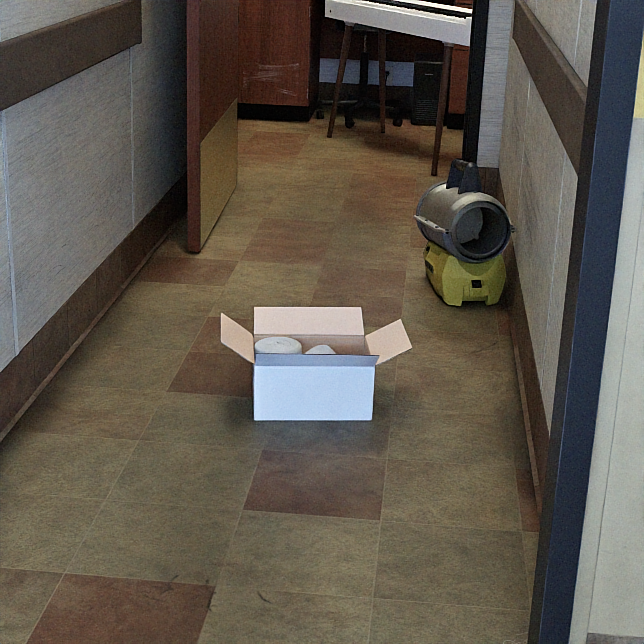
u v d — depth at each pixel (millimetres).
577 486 1874
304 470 2814
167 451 2884
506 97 5047
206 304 3899
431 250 4099
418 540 2529
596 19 1751
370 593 2332
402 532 2558
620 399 1829
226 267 4282
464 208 3830
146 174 4313
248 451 2899
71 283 3473
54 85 3198
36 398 3149
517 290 3809
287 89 6860
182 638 2172
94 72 3567
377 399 3220
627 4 1624
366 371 3042
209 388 3252
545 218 3092
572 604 1946
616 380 1821
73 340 3511
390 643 2179
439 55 7145
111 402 3143
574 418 1836
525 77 4070
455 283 3908
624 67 1652
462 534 2558
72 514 2582
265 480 2760
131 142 4059
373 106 6983
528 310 3406
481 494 2731
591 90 1757
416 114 6962
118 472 2773
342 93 7464
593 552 1924
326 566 2419
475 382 3355
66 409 3092
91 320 3687
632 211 1731
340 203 5205
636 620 1957
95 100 3597
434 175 5769
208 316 3792
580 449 1852
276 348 3141
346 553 2469
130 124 4036
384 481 2776
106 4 3648
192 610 2257
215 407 3135
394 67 7383
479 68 5139
